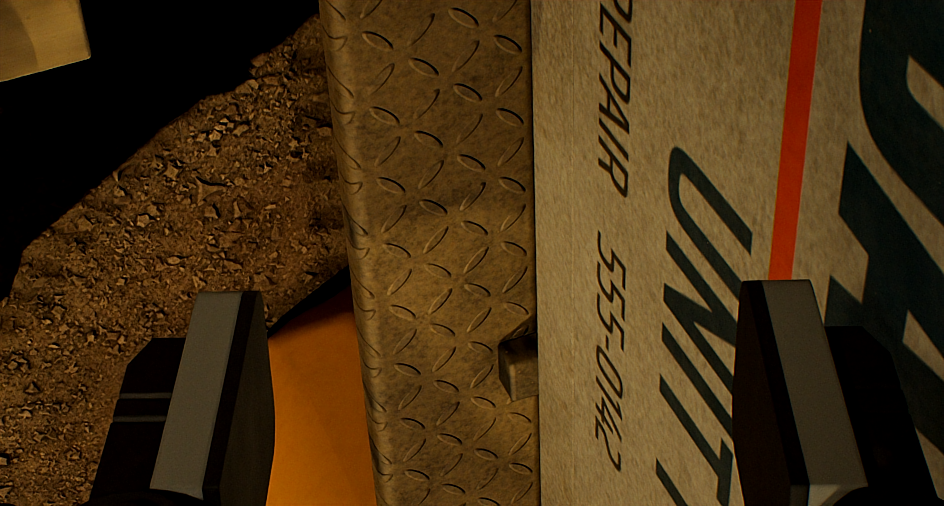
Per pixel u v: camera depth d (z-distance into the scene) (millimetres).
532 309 1330
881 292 680
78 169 1623
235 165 1671
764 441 174
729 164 785
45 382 1778
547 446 1244
